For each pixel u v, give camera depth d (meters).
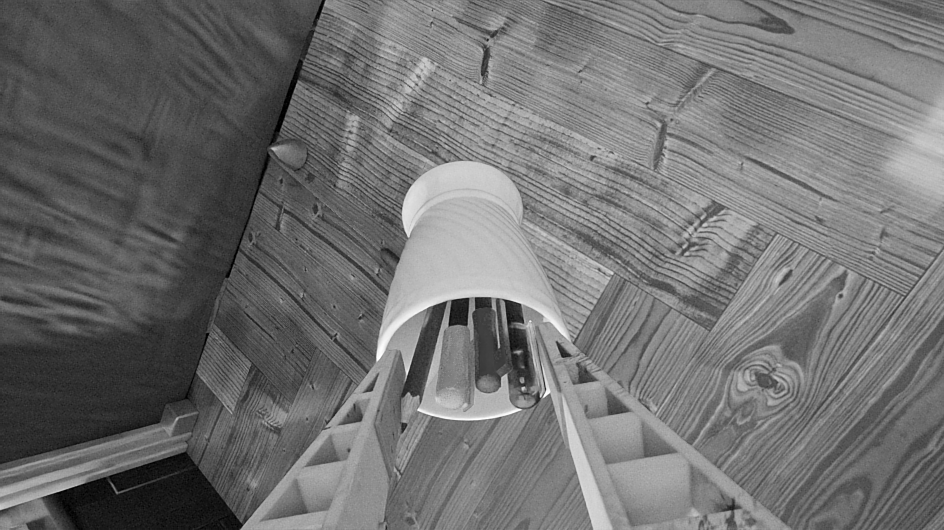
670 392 0.374
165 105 0.478
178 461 0.791
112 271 0.518
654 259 0.376
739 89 0.346
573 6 0.401
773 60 0.336
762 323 0.343
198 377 0.658
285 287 0.572
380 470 0.131
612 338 0.393
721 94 0.351
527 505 0.433
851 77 0.316
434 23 0.465
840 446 0.324
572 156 0.405
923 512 0.305
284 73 0.548
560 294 0.413
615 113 0.387
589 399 0.128
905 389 0.307
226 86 0.510
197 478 0.775
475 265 0.200
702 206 0.359
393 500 0.505
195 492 0.754
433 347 0.179
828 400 0.326
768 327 0.342
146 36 0.439
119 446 0.614
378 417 0.135
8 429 0.522
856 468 0.320
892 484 0.312
